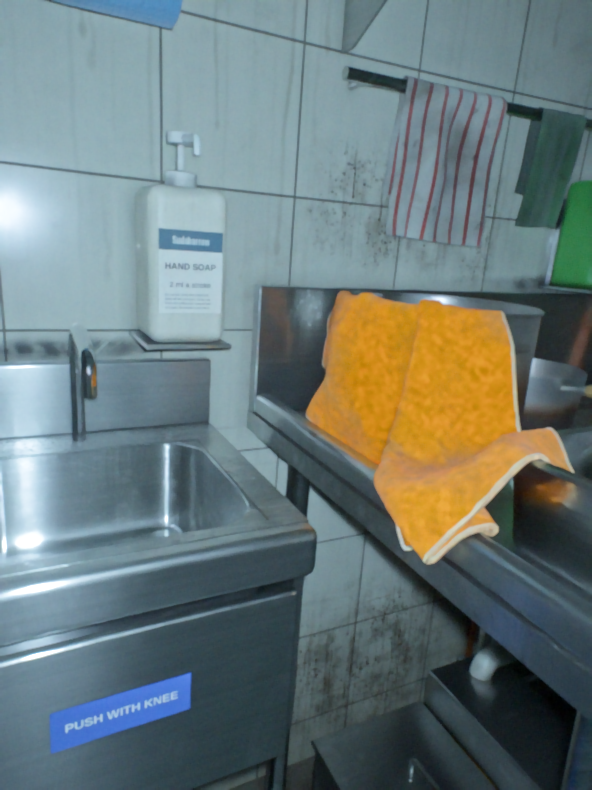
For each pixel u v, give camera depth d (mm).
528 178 965
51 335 753
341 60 825
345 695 1192
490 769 949
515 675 1084
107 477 746
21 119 677
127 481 760
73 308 756
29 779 489
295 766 1182
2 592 438
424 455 609
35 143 689
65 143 702
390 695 1256
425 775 902
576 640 388
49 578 455
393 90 818
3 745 470
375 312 673
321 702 1166
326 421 744
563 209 1078
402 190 854
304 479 876
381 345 674
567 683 397
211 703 554
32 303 733
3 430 738
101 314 773
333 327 719
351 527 1076
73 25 675
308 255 885
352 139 865
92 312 767
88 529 752
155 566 488
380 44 845
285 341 883
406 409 620
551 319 1129
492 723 971
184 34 728
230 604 537
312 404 755
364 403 696
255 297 854
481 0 898
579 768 443
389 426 694
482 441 619
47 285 735
